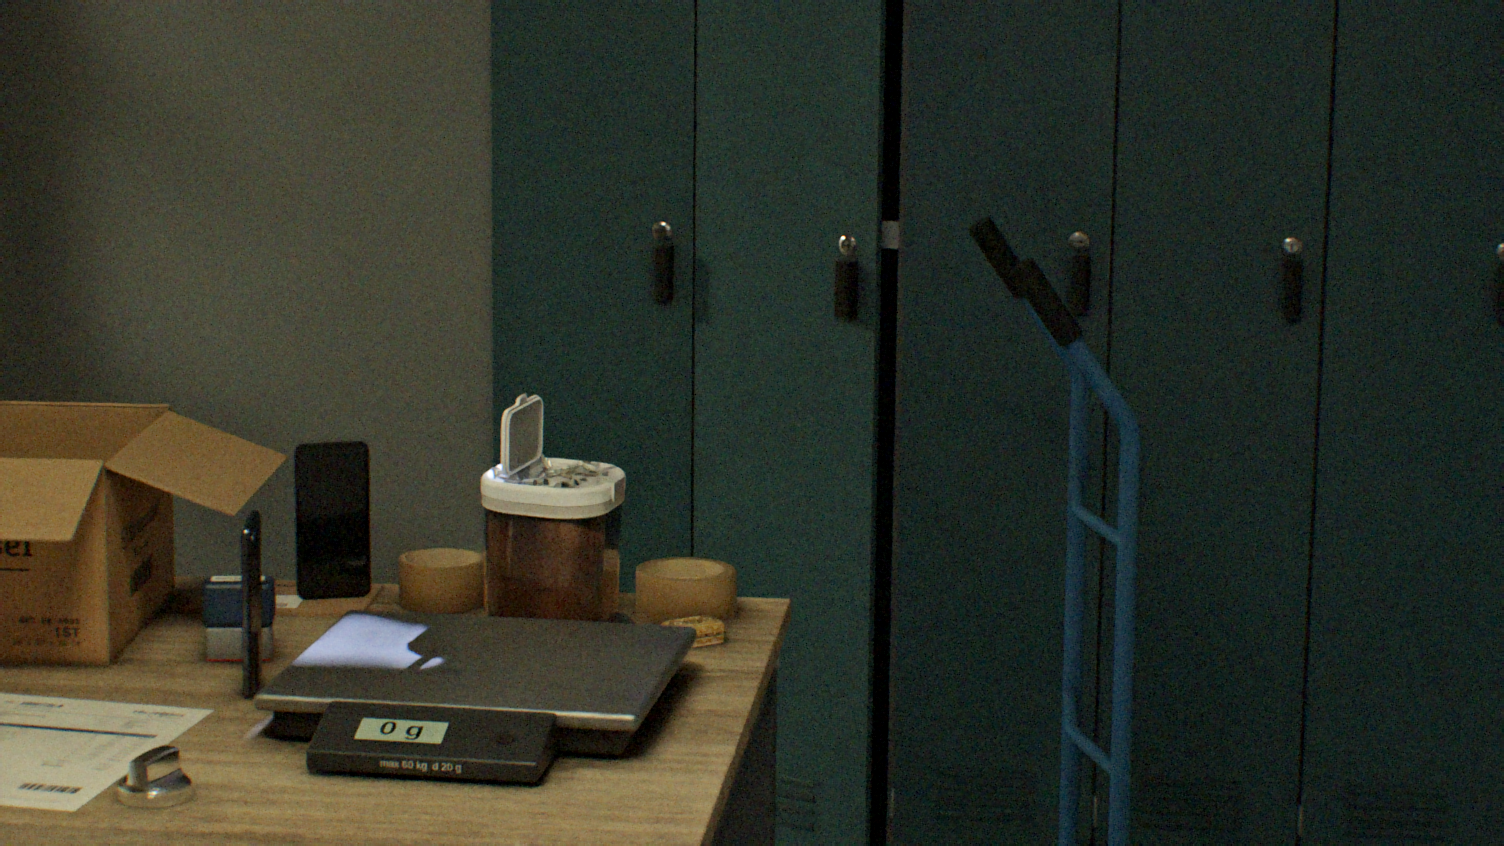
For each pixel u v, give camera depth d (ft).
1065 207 15.104
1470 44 14.765
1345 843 15.565
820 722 15.417
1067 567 13.402
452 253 18.050
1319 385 15.203
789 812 15.588
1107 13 14.908
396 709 9.078
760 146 15.055
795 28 14.857
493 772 8.850
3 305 18.382
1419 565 15.262
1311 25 14.822
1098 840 15.691
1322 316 15.138
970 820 15.738
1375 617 15.333
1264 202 15.003
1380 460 15.183
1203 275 15.099
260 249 18.160
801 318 15.098
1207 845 15.639
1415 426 15.135
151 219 18.192
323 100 17.955
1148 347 15.193
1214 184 15.011
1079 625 13.428
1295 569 15.328
